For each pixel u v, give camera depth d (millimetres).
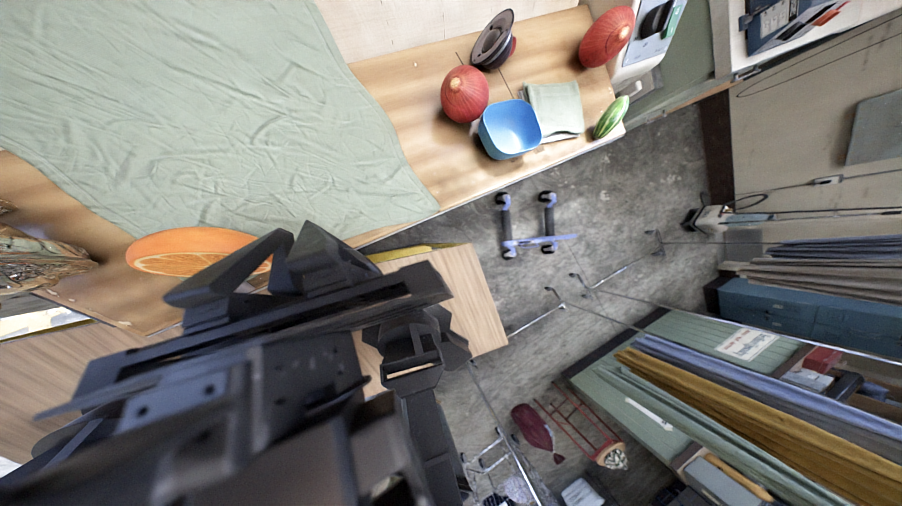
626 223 1744
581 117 331
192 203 226
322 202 265
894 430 441
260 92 218
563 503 2914
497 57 256
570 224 1550
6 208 180
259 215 248
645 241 1892
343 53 228
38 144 183
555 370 1992
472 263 427
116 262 220
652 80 585
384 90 254
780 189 1651
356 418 58
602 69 339
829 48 1094
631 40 308
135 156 204
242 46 193
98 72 171
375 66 245
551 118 319
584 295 1769
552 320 1781
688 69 542
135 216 215
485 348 504
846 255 1000
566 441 2448
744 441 526
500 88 296
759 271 1115
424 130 280
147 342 293
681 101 839
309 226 110
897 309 1524
